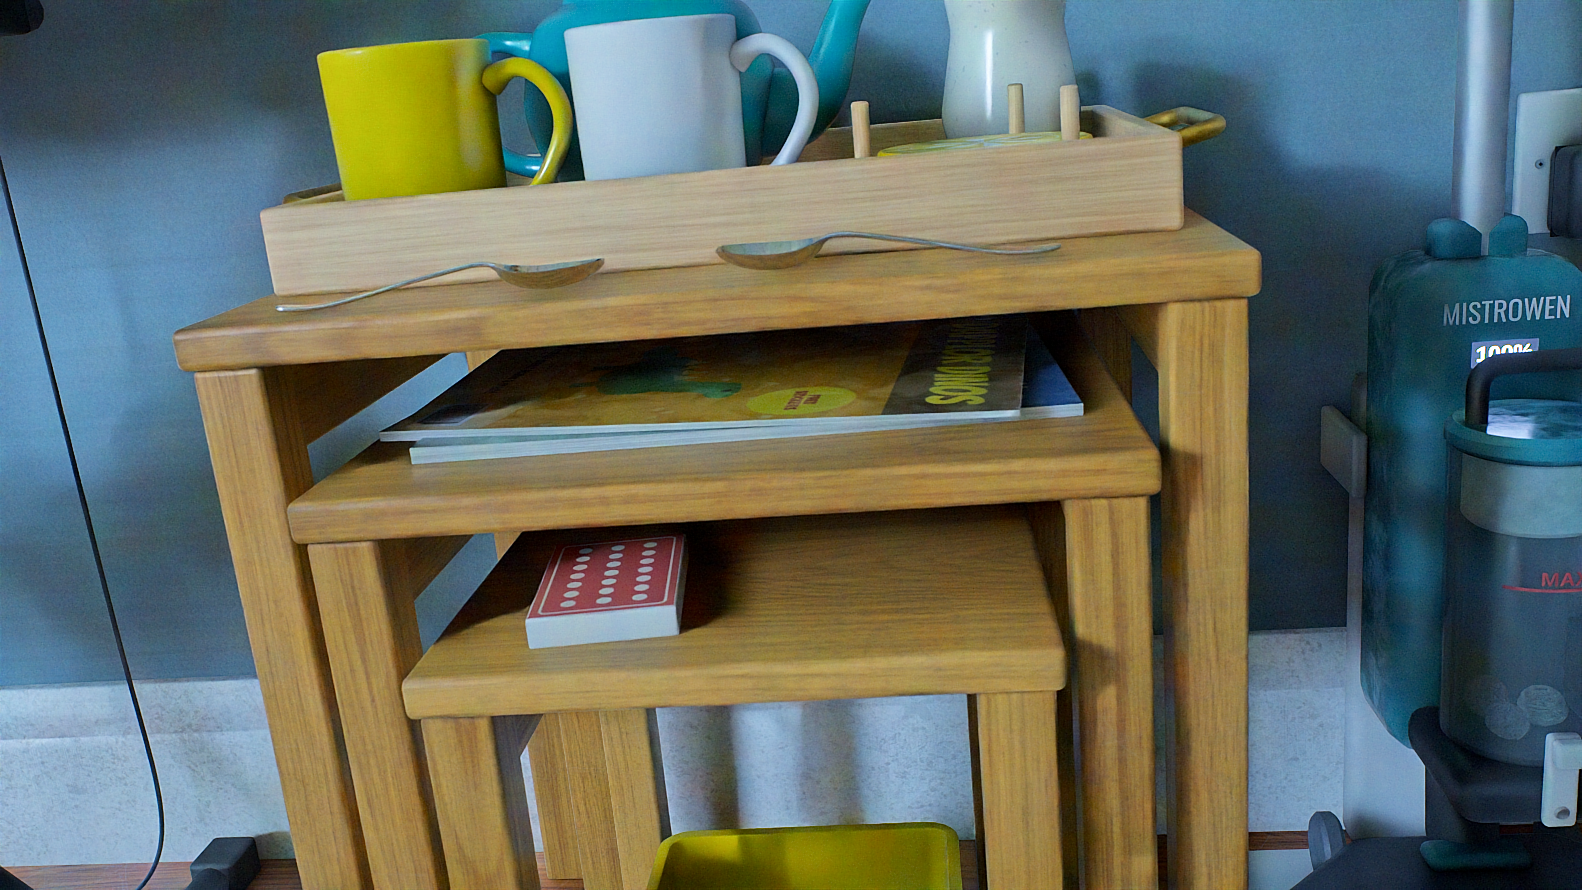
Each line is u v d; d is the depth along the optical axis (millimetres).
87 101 927
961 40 723
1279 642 945
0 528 1023
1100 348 850
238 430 570
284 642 596
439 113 626
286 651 597
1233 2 842
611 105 614
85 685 1047
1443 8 832
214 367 560
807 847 825
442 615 1009
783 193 583
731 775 1000
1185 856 583
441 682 546
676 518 538
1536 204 850
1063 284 518
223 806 1049
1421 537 777
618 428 589
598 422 596
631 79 607
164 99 922
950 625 550
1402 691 809
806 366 670
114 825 1063
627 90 609
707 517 537
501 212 599
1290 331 894
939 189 575
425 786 593
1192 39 850
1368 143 858
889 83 875
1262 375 904
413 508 546
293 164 926
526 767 1015
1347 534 928
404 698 549
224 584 1019
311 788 615
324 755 609
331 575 562
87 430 994
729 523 698
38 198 949
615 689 539
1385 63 844
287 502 579
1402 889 813
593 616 562
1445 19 834
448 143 631
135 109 925
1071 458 519
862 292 526
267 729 1031
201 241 947
